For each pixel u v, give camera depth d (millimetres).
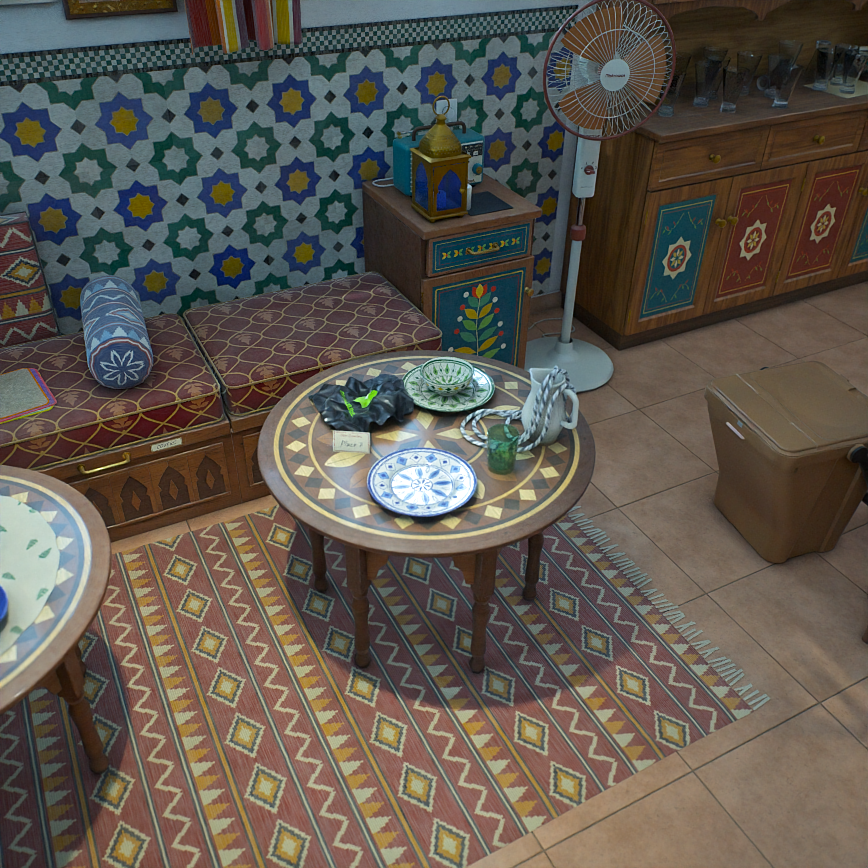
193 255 2840
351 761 1944
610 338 3479
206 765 1930
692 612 2331
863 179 3541
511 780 1913
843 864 1779
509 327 3029
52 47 2338
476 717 2044
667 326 3509
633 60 2606
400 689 2105
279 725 2017
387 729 2013
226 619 2275
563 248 3584
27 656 1494
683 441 2964
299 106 2740
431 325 2725
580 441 2031
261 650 2195
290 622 2271
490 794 1885
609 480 2784
